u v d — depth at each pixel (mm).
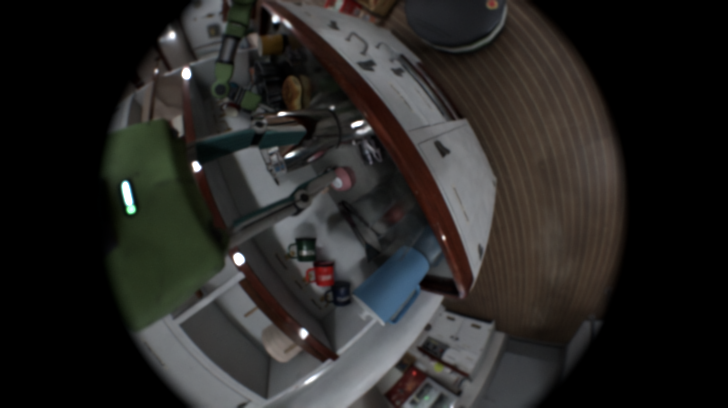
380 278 352
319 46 223
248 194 500
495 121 585
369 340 376
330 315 536
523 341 836
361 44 328
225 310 346
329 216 658
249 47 1607
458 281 283
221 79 217
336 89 295
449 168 348
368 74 282
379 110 252
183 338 123
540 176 498
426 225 329
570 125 237
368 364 303
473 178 445
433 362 1344
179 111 221
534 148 469
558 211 450
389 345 347
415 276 354
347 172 464
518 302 874
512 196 704
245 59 388
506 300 1001
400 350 341
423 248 378
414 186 258
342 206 622
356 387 247
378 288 328
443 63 589
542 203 536
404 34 591
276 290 362
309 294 537
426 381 1111
